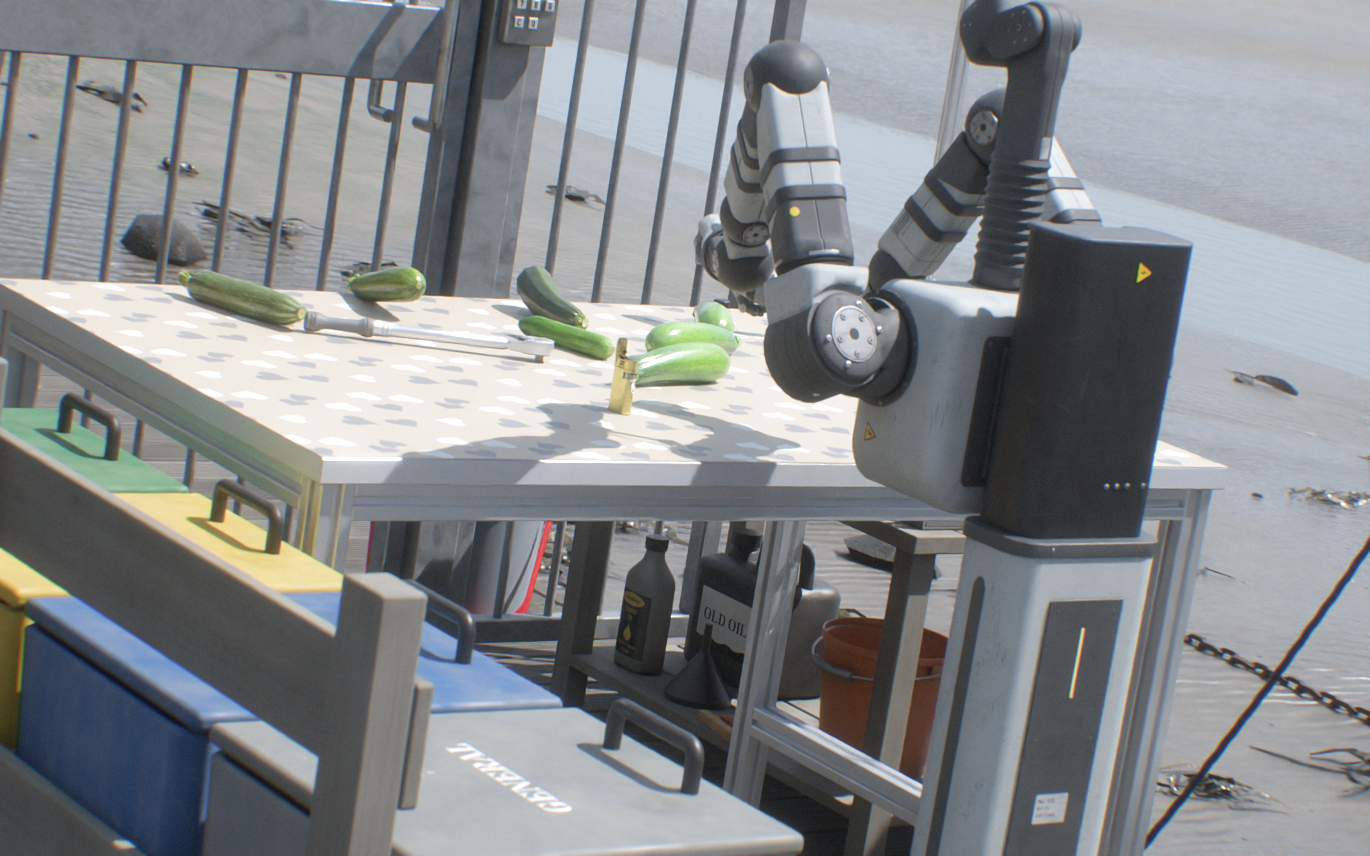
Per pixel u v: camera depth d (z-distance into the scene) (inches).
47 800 124.93
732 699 227.58
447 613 132.49
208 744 121.24
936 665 213.42
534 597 259.47
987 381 147.21
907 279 149.18
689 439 163.87
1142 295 145.10
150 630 118.90
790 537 206.07
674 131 235.07
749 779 208.28
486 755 121.22
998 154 149.45
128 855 120.09
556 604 259.17
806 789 212.13
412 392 164.24
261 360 165.89
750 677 207.78
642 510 158.80
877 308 149.15
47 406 295.13
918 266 163.19
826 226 147.01
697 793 120.70
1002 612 144.86
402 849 110.28
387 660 104.71
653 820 117.13
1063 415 144.10
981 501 148.76
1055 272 143.13
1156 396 147.00
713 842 116.09
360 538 268.36
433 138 224.84
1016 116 149.21
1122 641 148.51
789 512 163.64
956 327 145.72
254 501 144.18
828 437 169.60
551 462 154.85
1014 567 144.46
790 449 165.34
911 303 147.45
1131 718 181.12
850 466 164.53
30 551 126.19
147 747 122.83
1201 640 437.34
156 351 164.01
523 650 244.69
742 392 177.36
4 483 127.94
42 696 129.42
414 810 114.11
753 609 207.24
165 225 214.65
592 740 124.99
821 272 145.66
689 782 120.47
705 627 225.16
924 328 146.77
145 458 282.44
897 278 163.65
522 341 176.32
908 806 196.02
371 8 218.80
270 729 120.11
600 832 115.00
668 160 235.41
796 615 227.74
